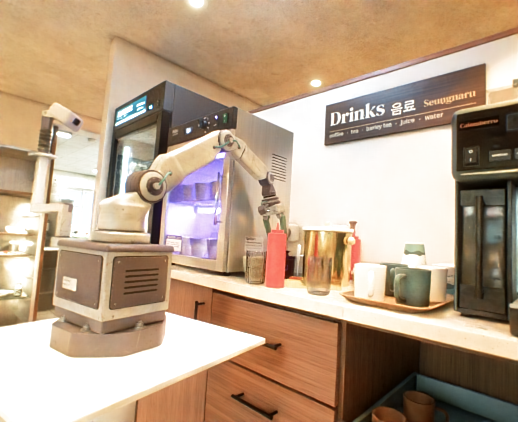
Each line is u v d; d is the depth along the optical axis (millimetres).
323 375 764
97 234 671
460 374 1056
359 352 806
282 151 1334
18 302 2790
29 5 1663
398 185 1286
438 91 1205
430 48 1834
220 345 713
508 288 613
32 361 566
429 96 1225
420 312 670
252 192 1202
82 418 413
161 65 2104
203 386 1058
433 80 1221
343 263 1010
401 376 1016
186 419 1102
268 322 897
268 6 1579
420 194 1224
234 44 1916
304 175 1612
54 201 5398
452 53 1195
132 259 639
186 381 1123
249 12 1630
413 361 1100
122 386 496
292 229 1577
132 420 693
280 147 1325
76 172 7475
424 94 1239
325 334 772
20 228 2628
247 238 1179
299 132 1662
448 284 908
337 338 750
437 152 1197
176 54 2059
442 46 1808
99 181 1819
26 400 440
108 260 600
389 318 649
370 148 1384
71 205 818
